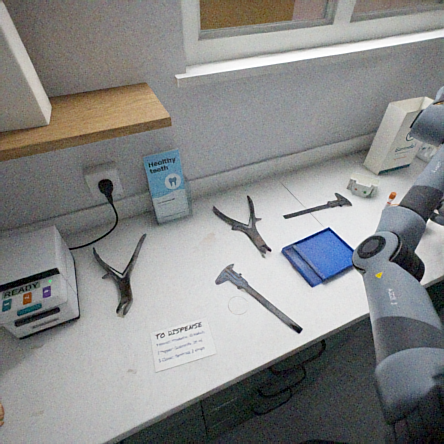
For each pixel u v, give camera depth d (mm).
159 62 646
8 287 622
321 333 628
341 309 667
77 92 618
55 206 776
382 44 854
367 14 854
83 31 554
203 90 731
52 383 559
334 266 743
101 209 825
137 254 770
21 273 581
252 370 579
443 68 1045
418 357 309
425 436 259
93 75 610
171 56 648
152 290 705
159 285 715
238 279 723
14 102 469
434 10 940
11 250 623
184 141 808
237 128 852
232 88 760
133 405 533
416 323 355
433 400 266
